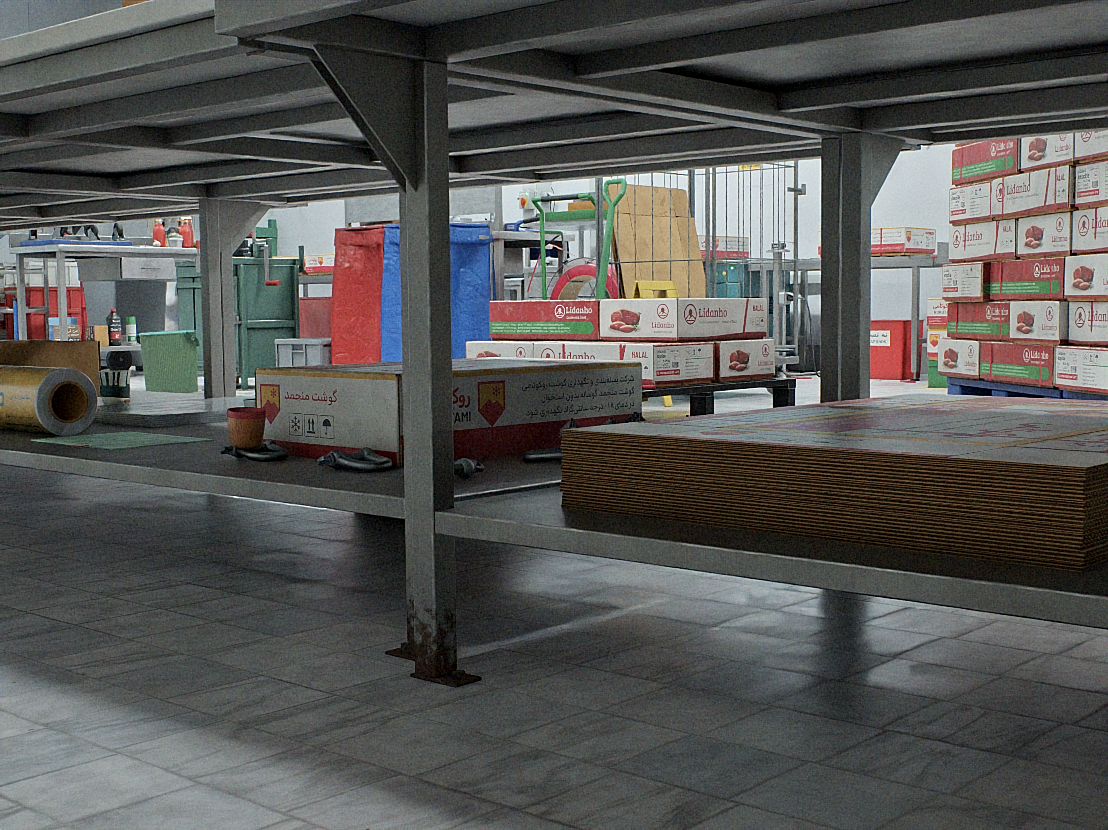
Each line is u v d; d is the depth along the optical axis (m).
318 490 2.058
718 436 1.703
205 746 1.570
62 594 2.415
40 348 4.056
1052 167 5.203
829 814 1.343
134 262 9.855
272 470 2.277
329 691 1.789
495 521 1.741
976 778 1.439
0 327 11.675
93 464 2.460
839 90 2.274
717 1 1.476
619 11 1.561
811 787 1.418
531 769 1.481
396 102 1.759
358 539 2.952
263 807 1.377
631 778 1.450
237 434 2.402
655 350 5.328
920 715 1.660
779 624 2.135
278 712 1.699
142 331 10.806
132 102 2.305
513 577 2.524
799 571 1.457
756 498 1.619
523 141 2.811
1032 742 1.554
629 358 5.394
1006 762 1.488
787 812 1.349
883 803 1.371
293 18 1.505
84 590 2.447
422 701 1.740
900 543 1.496
